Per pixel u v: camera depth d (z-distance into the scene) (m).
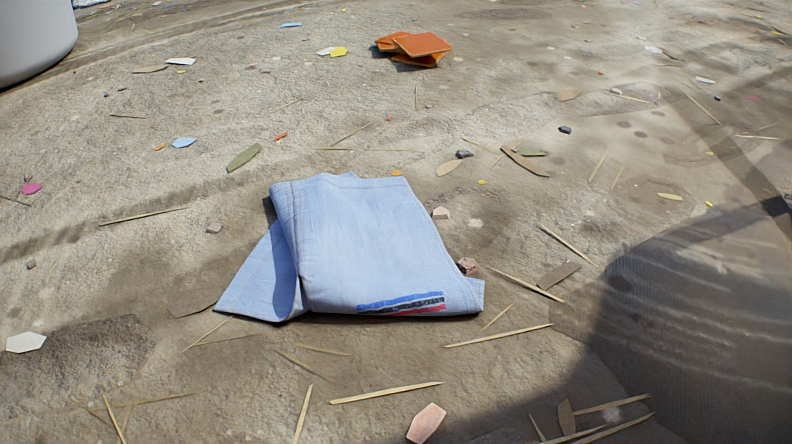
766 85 1.124
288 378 0.498
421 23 1.344
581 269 0.615
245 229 0.675
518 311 0.565
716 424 0.436
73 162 0.823
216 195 0.736
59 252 0.640
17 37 1.074
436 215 0.690
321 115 0.923
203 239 0.661
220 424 0.459
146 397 0.477
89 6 1.738
